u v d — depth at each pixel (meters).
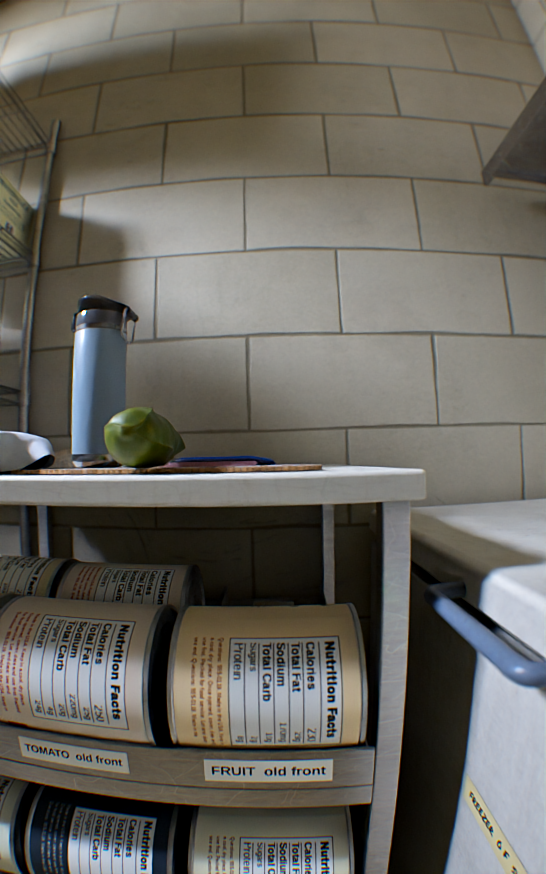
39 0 1.027
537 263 0.901
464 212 0.915
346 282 0.916
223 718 0.342
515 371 0.889
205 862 0.344
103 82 0.981
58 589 0.532
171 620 0.464
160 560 0.898
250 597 0.886
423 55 0.948
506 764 0.266
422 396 0.895
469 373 0.893
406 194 0.923
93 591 0.531
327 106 0.946
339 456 0.895
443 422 0.890
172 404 0.916
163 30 0.987
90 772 0.347
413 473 0.338
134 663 0.359
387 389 0.899
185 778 0.343
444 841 0.349
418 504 0.882
